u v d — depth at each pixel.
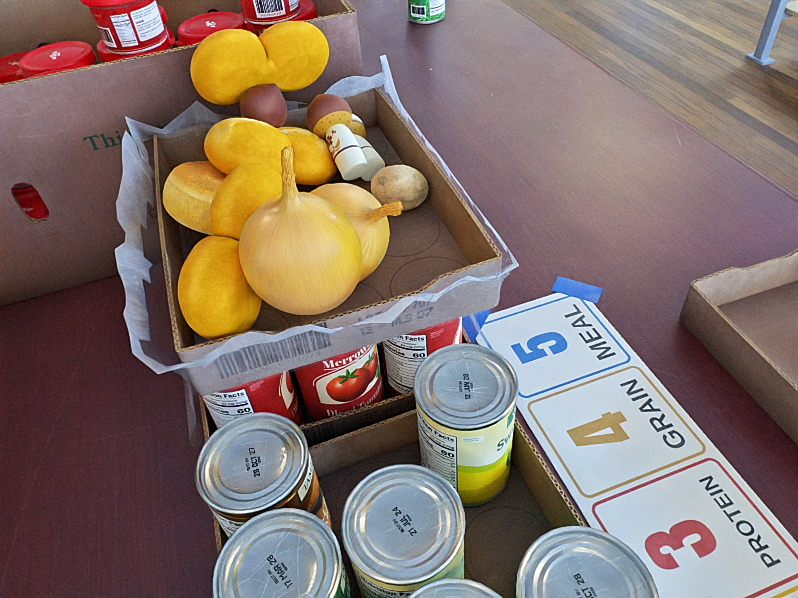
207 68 0.535
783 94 2.419
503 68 1.036
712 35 2.851
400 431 0.511
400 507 0.370
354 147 0.566
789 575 0.430
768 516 0.461
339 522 0.480
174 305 0.435
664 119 0.880
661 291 0.637
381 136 0.670
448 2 1.274
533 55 1.063
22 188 0.726
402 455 0.518
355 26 0.626
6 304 0.693
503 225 0.734
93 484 0.524
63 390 0.601
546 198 0.766
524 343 0.599
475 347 0.452
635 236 0.702
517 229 0.727
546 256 0.689
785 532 0.451
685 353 0.577
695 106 2.402
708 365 0.566
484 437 0.415
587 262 0.677
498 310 0.635
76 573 0.470
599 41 2.894
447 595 0.332
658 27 2.959
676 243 0.689
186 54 0.585
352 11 0.619
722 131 2.260
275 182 0.437
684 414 0.529
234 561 0.354
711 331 0.562
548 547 0.347
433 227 0.549
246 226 0.381
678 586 0.430
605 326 0.607
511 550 0.454
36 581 0.467
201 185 0.497
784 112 2.323
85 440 0.557
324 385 0.489
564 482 0.492
